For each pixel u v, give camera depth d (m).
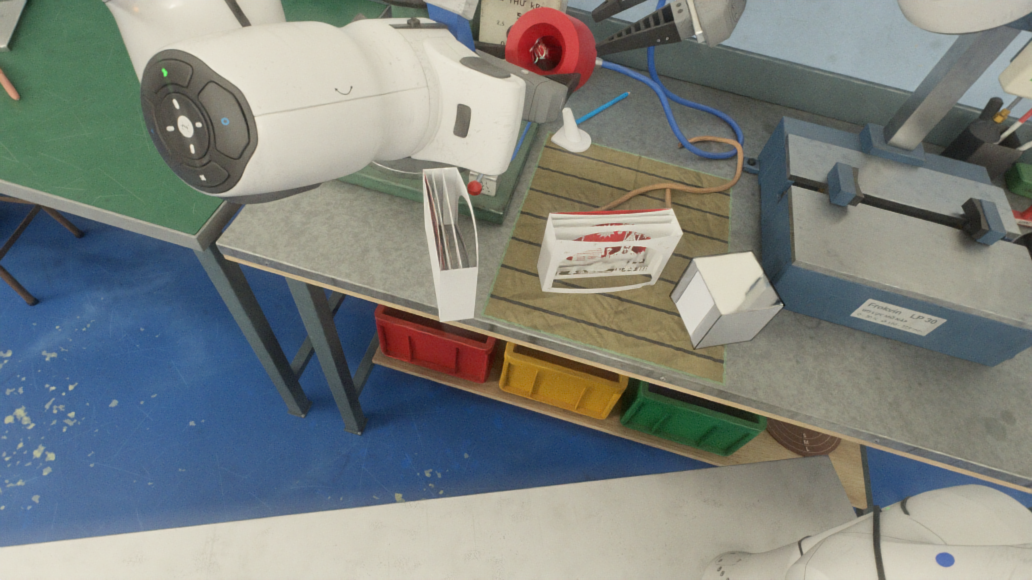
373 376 1.613
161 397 1.508
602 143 1.016
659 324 0.791
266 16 0.330
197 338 1.621
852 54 1.055
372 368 1.472
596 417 1.396
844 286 0.762
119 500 1.348
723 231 0.916
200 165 0.267
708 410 1.242
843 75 1.081
